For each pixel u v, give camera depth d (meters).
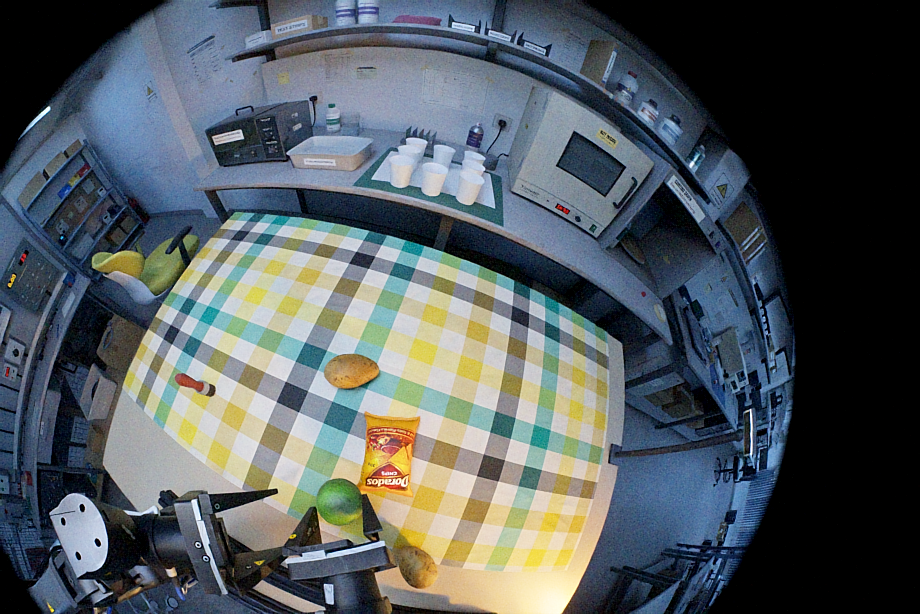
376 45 0.407
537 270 1.427
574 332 0.553
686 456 1.000
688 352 0.473
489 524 0.396
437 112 0.686
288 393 0.490
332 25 0.285
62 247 0.879
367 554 0.167
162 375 0.495
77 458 0.980
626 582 0.639
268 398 0.486
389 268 0.602
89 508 0.057
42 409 0.383
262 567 0.161
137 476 0.394
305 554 0.168
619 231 0.483
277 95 0.685
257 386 0.494
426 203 0.601
